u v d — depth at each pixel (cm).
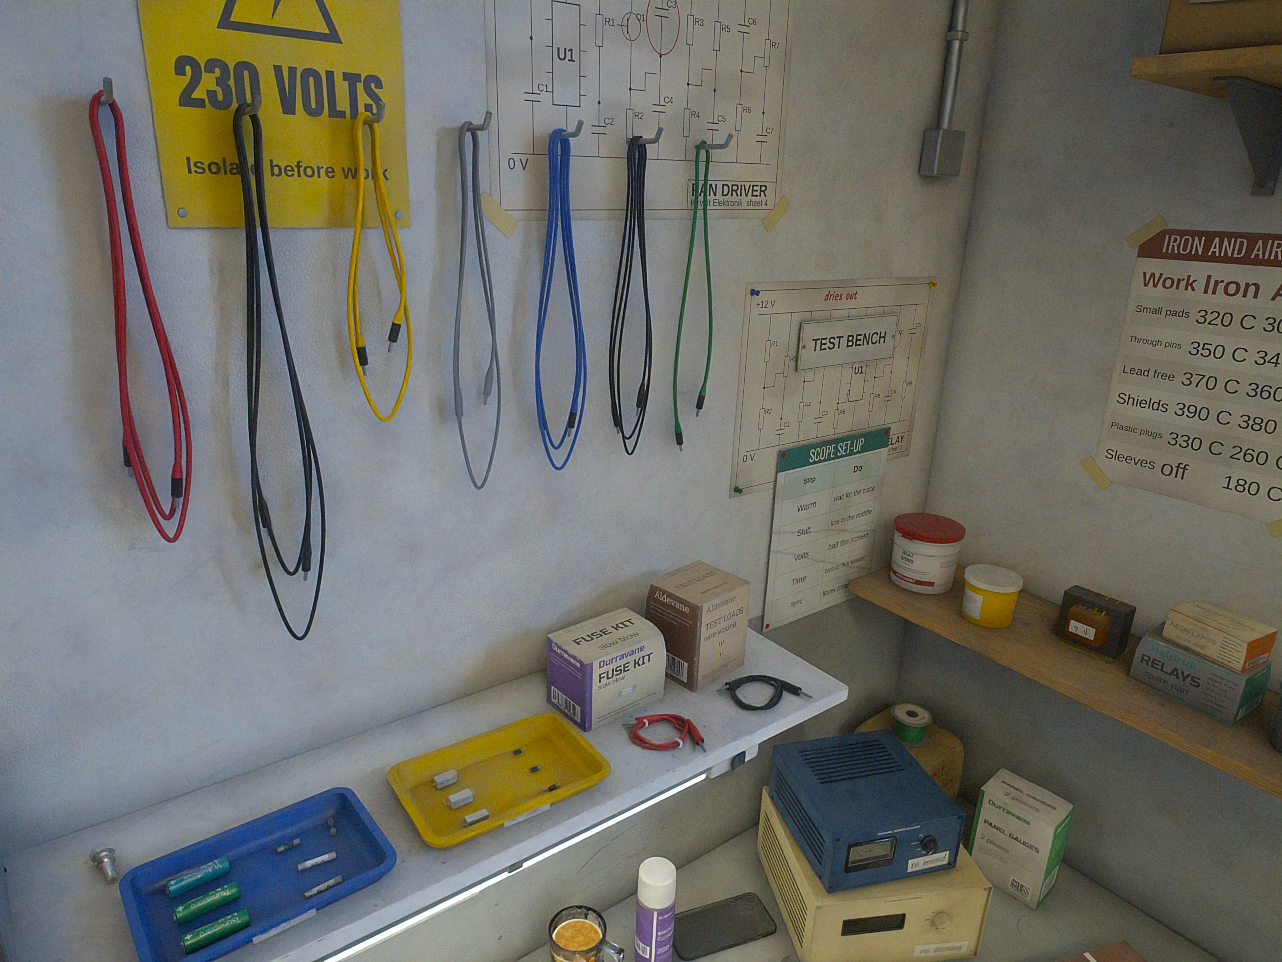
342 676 90.3
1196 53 86.6
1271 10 82.7
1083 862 138.3
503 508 96.7
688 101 96.2
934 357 140.2
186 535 76.6
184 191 68.7
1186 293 112.2
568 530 103.4
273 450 79.2
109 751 77.8
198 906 68.5
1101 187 118.4
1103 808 133.9
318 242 76.4
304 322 77.6
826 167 112.6
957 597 135.1
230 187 70.6
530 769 88.2
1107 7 113.8
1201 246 109.8
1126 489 122.8
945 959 120.7
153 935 66.9
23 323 64.9
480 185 84.1
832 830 112.2
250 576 81.2
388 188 78.5
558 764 89.1
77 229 65.3
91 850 75.7
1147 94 111.8
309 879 73.2
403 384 82.9
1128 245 116.9
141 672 77.6
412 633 94.1
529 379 94.0
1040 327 128.9
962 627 125.6
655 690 100.8
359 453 84.4
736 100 100.3
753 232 108.0
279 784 85.0
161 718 79.9
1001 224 131.0
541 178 87.9
